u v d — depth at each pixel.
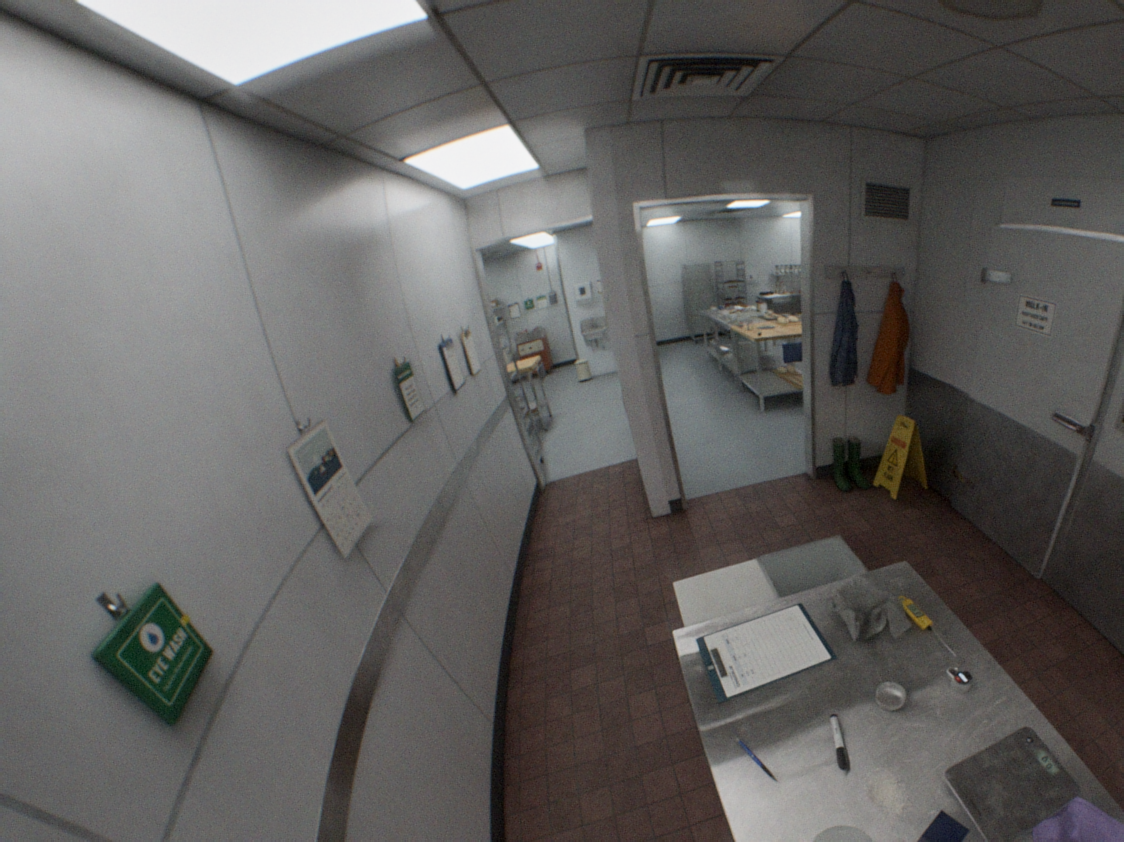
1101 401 1.962
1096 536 2.278
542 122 1.138
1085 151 1.357
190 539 0.299
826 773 0.893
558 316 7.312
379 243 0.960
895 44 0.891
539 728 1.877
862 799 0.851
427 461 1.596
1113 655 2.298
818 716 0.998
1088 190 1.469
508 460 2.864
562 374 7.405
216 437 0.354
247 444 0.469
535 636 2.321
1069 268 1.752
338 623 0.850
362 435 1.055
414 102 0.491
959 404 2.994
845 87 1.348
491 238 2.150
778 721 0.985
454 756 1.329
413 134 0.678
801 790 0.863
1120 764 1.799
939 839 0.764
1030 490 2.585
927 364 3.161
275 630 0.571
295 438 0.674
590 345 6.577
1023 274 2.016
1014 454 2.611
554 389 6.533
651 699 2.052
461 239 1.906
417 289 1.407
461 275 1.988
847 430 3.544
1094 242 1.561
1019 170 1.734
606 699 2.034
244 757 0.378
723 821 1.631
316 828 0.533
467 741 1.465
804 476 3.746
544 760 1.755
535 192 2.091
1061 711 2.033
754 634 1.174
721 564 2.835
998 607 2.580
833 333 2.947
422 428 1.557
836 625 1.211
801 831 0.798
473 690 1.655
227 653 0.392
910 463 3.589
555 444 4.523
